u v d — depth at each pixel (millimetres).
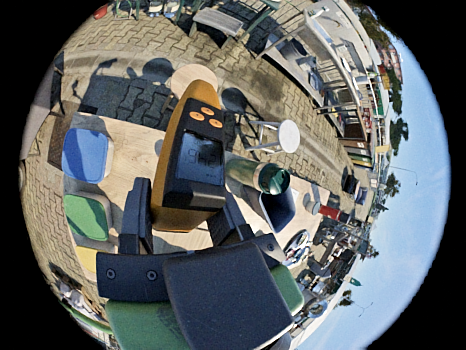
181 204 57
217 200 62
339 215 691
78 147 166
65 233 471
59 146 409
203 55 939
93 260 199
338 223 3825
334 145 2433
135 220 51
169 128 77
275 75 1373
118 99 698
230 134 1251
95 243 236
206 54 950
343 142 2484
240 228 74
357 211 6586
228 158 451
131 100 764
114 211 294
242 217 83
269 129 1463
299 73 1315
